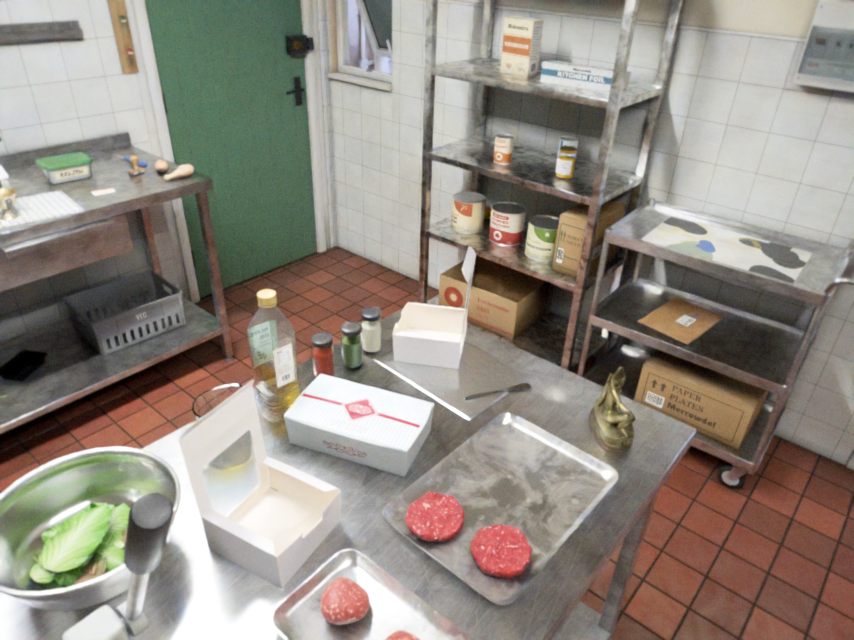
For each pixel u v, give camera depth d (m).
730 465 2.346
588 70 2.247
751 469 2.262
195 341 2.759
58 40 2.476
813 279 2.020
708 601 1.962
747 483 2.404
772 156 2.250
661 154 2.506
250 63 3.166
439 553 1.002
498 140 2.580
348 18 3.591
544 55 2.666
